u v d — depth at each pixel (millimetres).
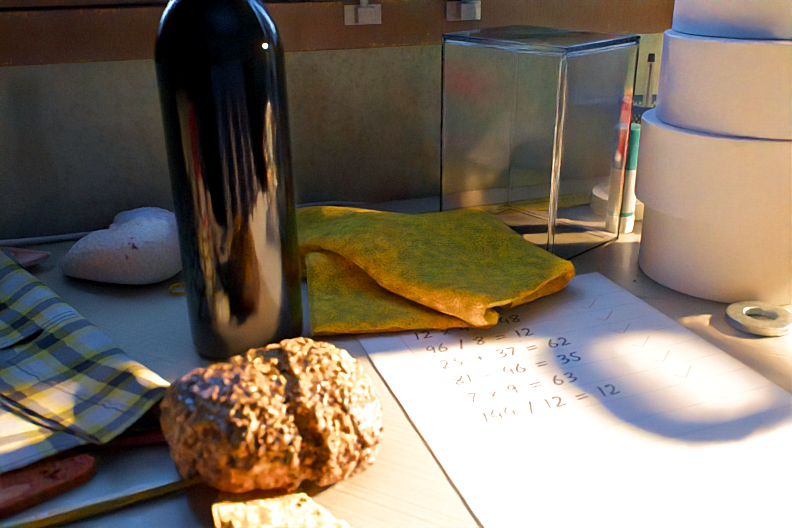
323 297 553
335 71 745
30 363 475
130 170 723
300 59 732
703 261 550
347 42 730
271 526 328
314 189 782
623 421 415
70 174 709
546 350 491
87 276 595
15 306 546
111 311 558
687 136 520
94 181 717
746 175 507
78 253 591
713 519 342
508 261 566
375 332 518
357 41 733
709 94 509
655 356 480
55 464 378
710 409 424
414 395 443
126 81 694
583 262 630
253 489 346
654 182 554
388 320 515
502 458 386
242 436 338
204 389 362
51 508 357
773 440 396
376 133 780
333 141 770
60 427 407
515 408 429
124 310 559
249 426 339
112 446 397
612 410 425
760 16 492
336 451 350
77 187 715
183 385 371
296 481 349
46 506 359
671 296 565
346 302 545
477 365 474
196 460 347
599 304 552
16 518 351
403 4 733
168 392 379
